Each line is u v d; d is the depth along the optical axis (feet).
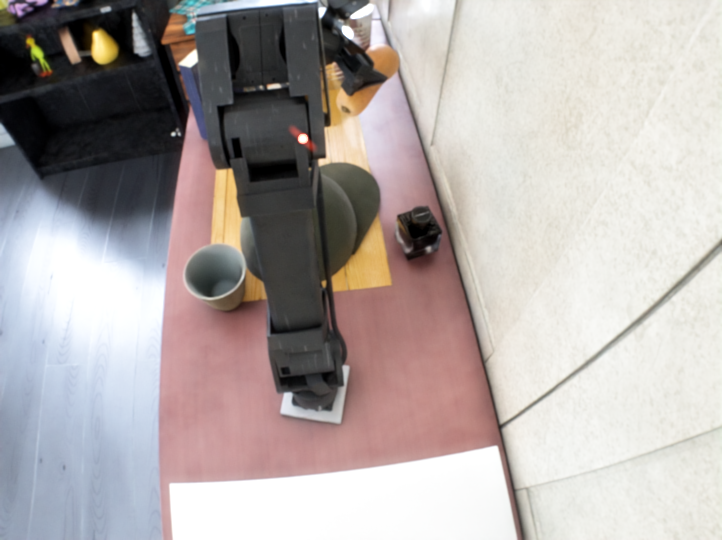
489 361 1.988
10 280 4.903
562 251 1.299
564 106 1.166
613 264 1.008
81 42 4.969
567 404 1.286
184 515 1.628
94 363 4.432
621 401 1.000
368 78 2.059
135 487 3.793
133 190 5.715
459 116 2.083
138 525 3.596
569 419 1.275
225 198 2.490
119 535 3.518
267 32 0.959
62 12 3.914
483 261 2.011
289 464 1.780
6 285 4.861
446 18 1.963
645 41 0.778
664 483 0.840
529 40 1.285
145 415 4.189
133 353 4.530
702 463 0.723
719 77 0.591
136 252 5.201
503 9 1.414
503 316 1.834
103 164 5.974
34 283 4.902
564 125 1.185
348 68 1.919
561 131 1.207
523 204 1.532
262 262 1.271
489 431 1.876
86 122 6.131
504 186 1.678
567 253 1.229
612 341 1.048
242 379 1.964
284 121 1.000
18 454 3.799
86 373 4.364
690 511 0.745
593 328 1.122
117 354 4.509
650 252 0.863
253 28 0.946
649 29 0.756
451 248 2.366
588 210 1.130
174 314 2.113
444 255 2.341
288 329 1.468
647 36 0.768
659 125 0.773
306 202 1.134
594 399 1.129
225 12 0.918
